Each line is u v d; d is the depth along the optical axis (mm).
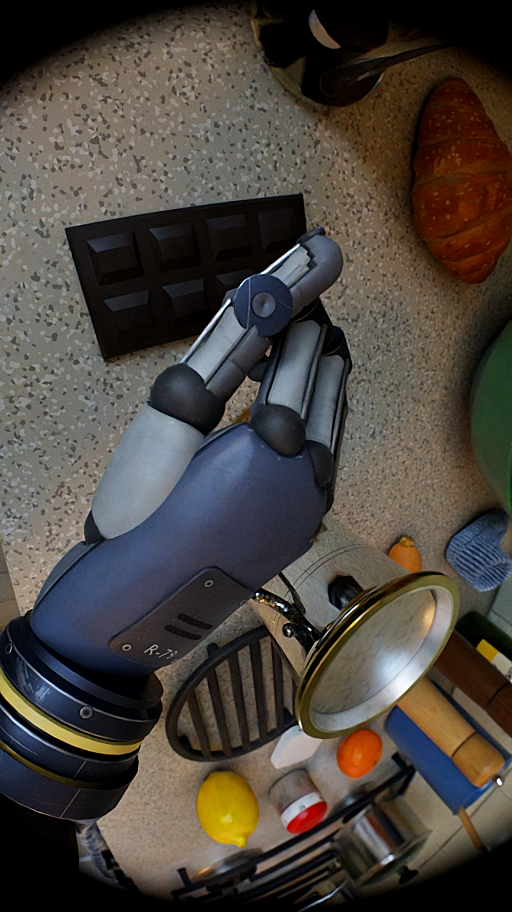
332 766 551
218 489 105
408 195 251
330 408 136
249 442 107
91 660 111
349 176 227
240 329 109
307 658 184
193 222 194
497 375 285
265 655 361
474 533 436
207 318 216
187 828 431
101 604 105
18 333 178
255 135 194
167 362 218
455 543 437
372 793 622
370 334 279
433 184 227
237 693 334
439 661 445
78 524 228
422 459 363
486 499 453
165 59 160
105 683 110
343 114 210
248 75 179
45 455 205
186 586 109
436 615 223
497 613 584
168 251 190
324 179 220
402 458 348
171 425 107
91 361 199
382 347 289
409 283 279
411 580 178
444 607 215
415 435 345
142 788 356
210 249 203
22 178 155
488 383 294
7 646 107
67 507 221
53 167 159
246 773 436
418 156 229
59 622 107
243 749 380
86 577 107
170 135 176
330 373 141
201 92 174
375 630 196
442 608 217
